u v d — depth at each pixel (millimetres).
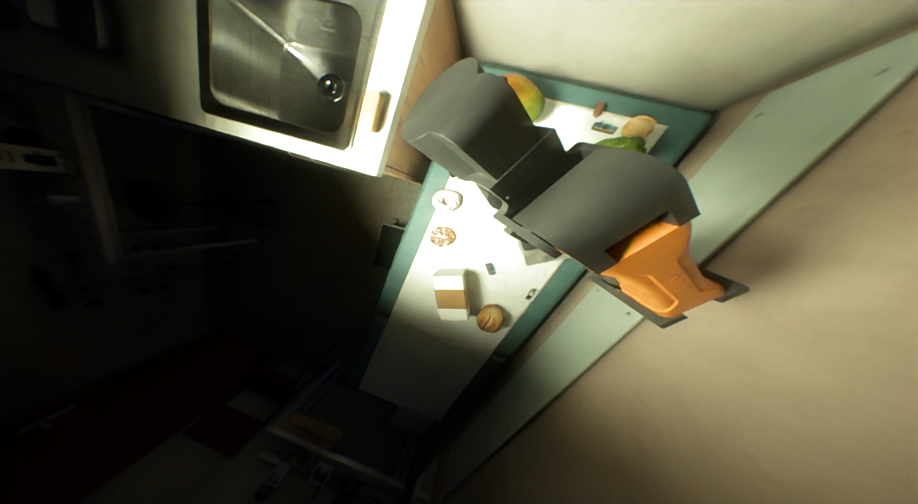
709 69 439
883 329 203
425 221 727
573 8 395
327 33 500
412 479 1357
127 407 1552
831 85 333
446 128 90
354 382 1104
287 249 1776
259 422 1581
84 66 565
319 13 445
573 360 550
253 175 1599
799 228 292
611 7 375
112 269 1395
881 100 277
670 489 280
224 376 1926
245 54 533
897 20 291
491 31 499
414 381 1008
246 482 1338
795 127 350
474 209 680
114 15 493
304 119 643
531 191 136
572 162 130
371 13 400
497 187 121
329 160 517
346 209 1539
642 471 316
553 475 448
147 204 1192
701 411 290
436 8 417
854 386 202
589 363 498
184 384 1784
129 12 493
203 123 552
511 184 124
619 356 447
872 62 302
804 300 256
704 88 488
